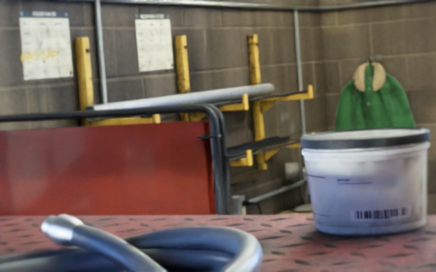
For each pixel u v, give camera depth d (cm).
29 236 100.3
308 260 78.2
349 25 629.0
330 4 633.3
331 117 637.5
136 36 435.6
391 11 617.1
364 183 85.9
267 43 560.5
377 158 85.7
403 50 615.4
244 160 454.1
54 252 80.1
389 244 82.4
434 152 611.1
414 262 74.8
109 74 415.0
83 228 78.8
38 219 111.8
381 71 614.4
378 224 86.2
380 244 82.7
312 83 618.4
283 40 581.0
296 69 596.4
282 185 569.1
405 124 608.9
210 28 499.2
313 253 80.3
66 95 387.2
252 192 532.9
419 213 87.8
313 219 97.1
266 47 558.9
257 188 538.8
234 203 506.0
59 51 384.2
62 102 384.6
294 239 87.7
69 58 389.8
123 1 423.6
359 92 620.6
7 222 111.3
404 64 615.6
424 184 88.6
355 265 75.2
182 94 453.5
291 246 84.4
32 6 371.1
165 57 456.8
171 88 460.7
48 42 378.3
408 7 612.4
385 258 77.0
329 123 638.3
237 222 99.2
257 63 536.9
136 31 435.3
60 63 384.4
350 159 86.1
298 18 603.4
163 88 454.1
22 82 363.6
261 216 101.9
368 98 616.0
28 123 365.4
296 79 595.6
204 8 494.3
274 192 550.8
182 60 463.9
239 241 68.8
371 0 622.0
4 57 355.3
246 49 535.3
